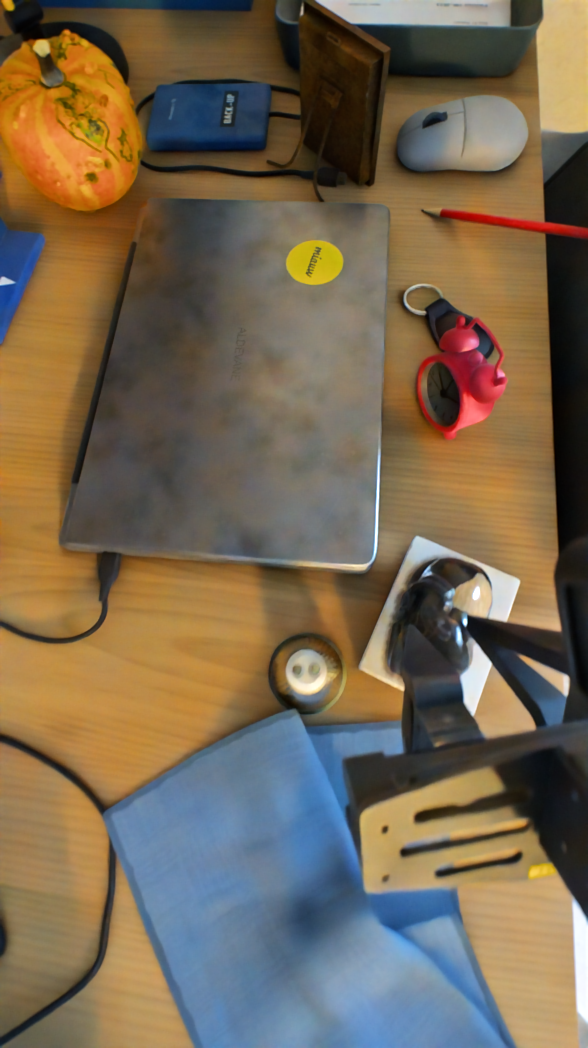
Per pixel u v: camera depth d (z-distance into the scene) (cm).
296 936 26.6
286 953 27.0
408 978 26.0
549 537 34.1
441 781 15.1
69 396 39.5
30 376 40.3
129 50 53.0
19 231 44.1
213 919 27.9
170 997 27.0
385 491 35.7
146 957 27.6
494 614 31.1
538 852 17.2
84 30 51.7
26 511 36.5
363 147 41.7
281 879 27.8
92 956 27.7
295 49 48.2
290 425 35.2
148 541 32.9
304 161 46.6
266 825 28.8
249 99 47.4
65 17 55.4
